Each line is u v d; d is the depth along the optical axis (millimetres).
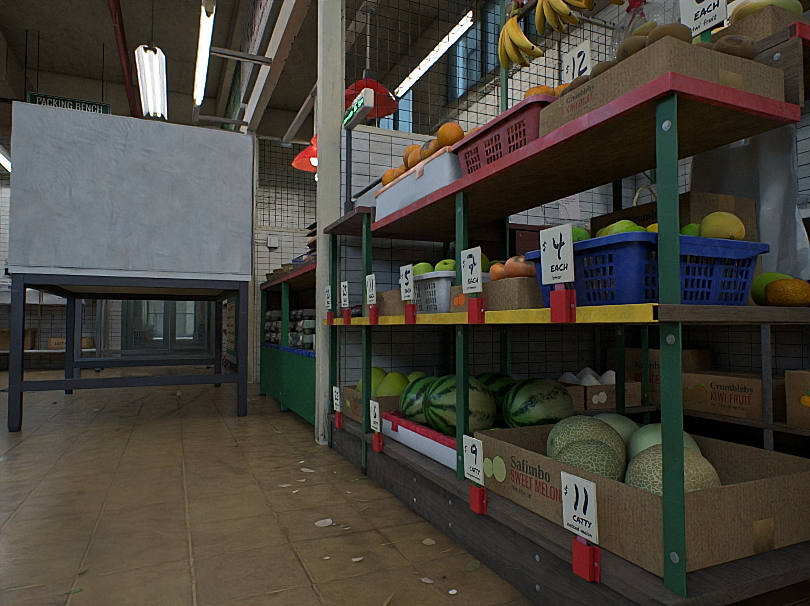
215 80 6354
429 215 1473
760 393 1918
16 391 2390
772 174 1108
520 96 3797
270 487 1562
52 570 1031
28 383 2410
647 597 683
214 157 2754
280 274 2975
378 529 1239
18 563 1061
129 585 971
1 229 5897
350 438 1853
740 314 726
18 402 2392
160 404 3219
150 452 1995
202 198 2728
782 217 1099
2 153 4975
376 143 2243
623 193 2799
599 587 772
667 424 699
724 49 764
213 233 2733
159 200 2641
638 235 715
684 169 2565
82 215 2495
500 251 2026
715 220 820
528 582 925
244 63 4368
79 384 2491
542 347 2554
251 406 3139
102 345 5818
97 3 4838
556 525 916
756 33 873
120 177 2571
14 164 2396
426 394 1446
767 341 1888
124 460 1876
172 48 5622
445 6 4383
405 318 1323
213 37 5408
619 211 1180
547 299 904
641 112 763
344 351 2156
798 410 1800
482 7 4362
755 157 1132
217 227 2740
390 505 1405
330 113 2177
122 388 4047
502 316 955
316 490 1533
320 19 2210
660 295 712
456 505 1161
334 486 1571
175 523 1277
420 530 1233
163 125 2658
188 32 5316
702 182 1251
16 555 1098
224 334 6804
